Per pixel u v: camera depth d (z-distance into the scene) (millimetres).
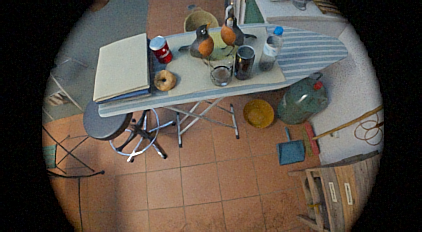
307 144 1306
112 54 567
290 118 1241
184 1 2030
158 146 1418
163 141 1430
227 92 561
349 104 895
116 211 1262
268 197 1237
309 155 1295
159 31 1865
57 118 1584
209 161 1352
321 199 833
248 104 1408
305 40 618
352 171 559
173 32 1841
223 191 1272
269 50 472
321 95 984
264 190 1255
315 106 1010
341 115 983
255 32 640
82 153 1439
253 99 1398
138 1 2120
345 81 895
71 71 1786
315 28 788
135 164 1380
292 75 568
